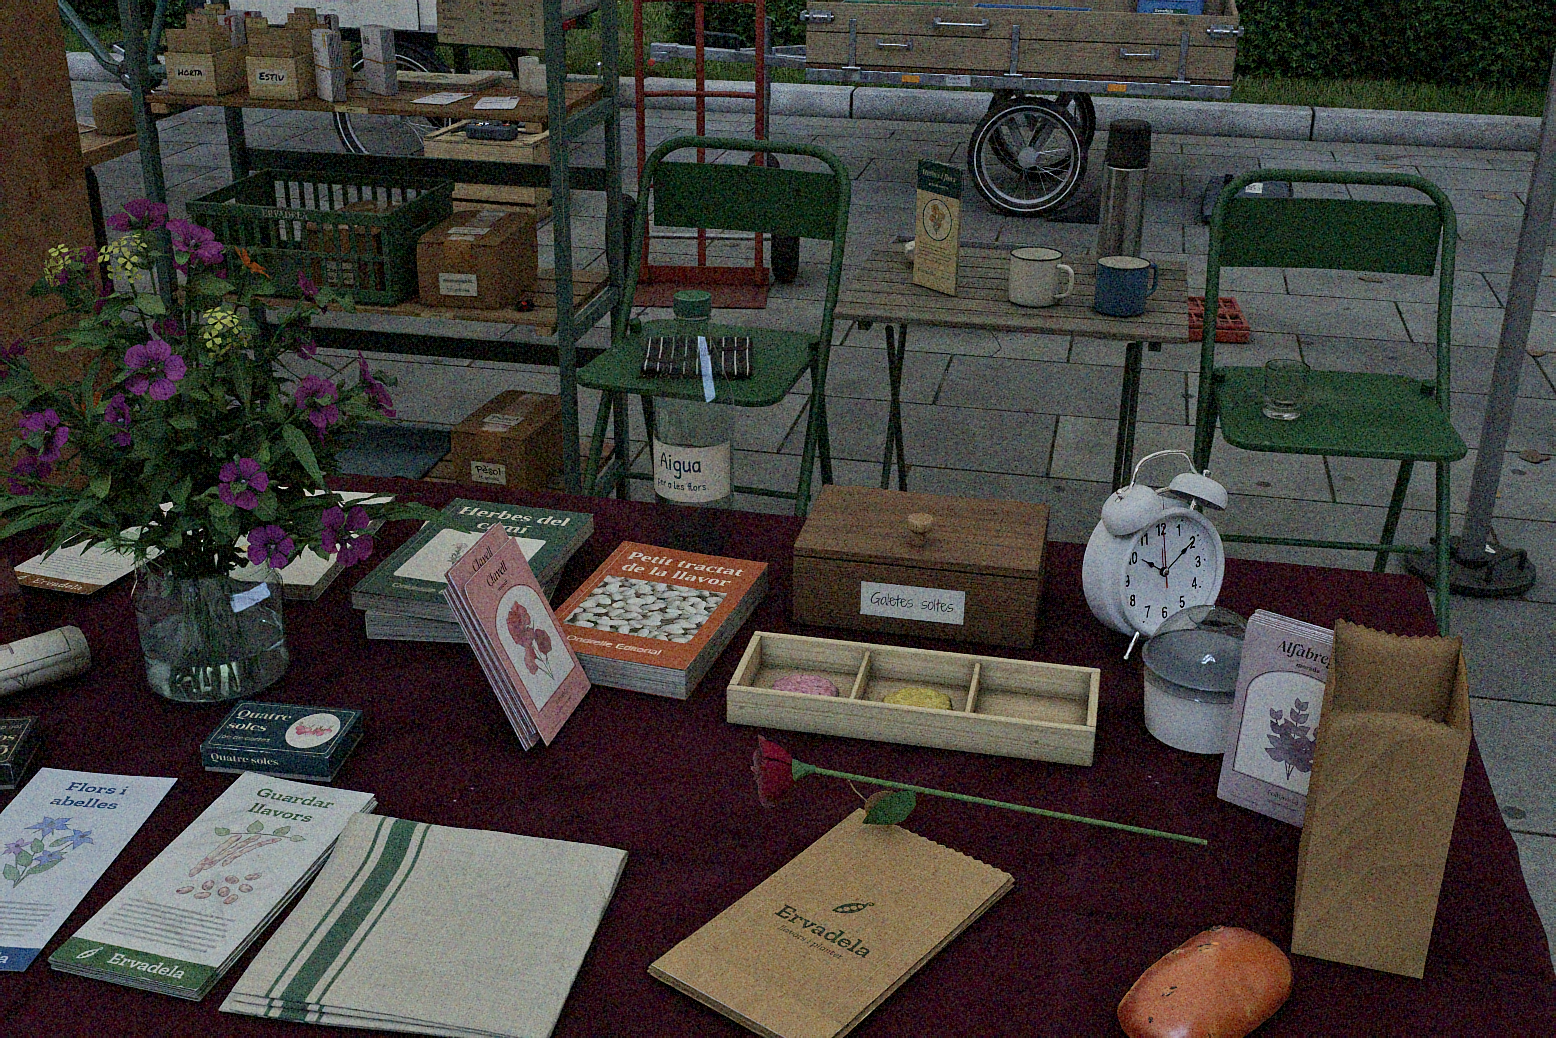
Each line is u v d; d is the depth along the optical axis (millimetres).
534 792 1170
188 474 1190
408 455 3349
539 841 1092
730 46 8340
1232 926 1040
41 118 1541
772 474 3651
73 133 1589
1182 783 1187
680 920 1041
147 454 1204
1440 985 990
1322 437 2609
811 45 5648
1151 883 1080
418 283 3135
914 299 2770
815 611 1396
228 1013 960
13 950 1006
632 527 1583
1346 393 2797
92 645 1361
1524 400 4127
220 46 3021
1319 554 3296
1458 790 942
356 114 7446
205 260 1269
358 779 1184
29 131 1526
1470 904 1062
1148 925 1040
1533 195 2911
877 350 4445
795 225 3055
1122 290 2666
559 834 1124
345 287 3083
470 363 4326
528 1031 937
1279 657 1119
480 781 1182
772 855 1104
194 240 1172
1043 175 6339
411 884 1062
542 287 3175
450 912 1036
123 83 6631
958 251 2754
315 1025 951
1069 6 6165
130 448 1270
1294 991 984
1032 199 5782
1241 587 1476
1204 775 1197
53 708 1270
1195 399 4112
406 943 1008
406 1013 948
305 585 1433
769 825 1136
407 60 5991
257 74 2938
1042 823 1141
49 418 1103
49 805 1147
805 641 1315
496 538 1245
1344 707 1067
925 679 1305
